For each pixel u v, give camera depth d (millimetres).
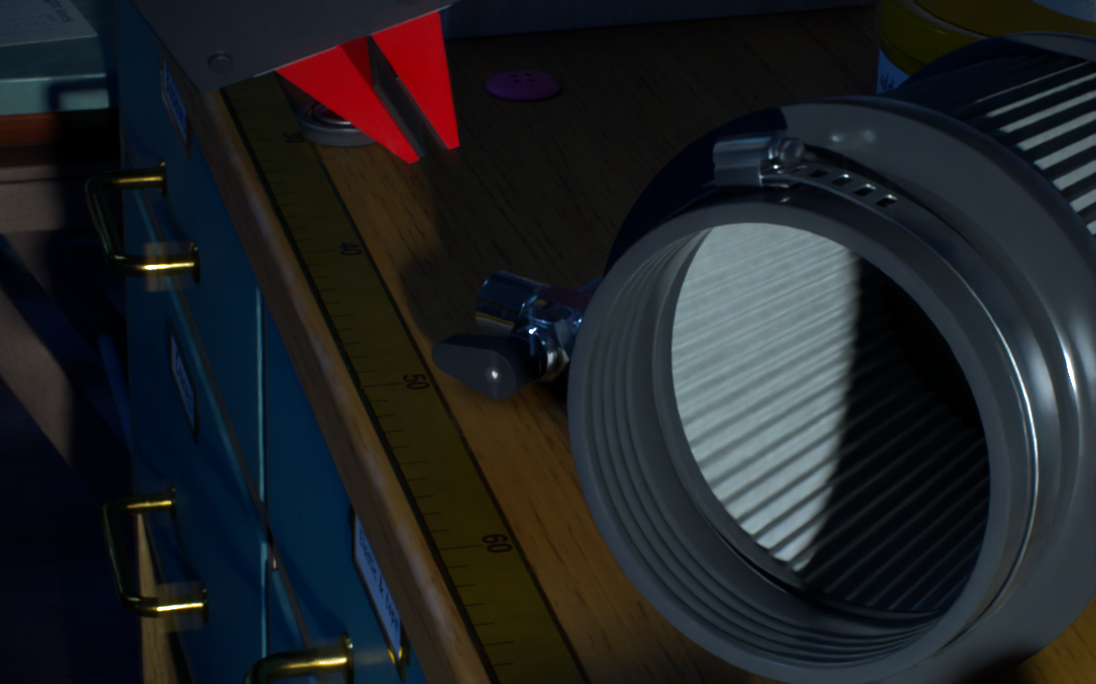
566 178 1050
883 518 798
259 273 1020
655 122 1100
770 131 699
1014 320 680
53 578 2617
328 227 1003
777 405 803
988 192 692
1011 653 723
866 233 674
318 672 984
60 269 2704
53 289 2710
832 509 794
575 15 1185
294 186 1034
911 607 760
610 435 739
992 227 694
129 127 1471
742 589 746
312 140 1074
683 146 1080
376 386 897
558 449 865
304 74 792
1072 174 720
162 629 1635
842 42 1184
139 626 1641
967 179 694
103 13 1680
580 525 825
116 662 2496
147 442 1510
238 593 1233
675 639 772
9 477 2782
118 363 2677
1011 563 687
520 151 1071
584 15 1186
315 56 787
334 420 901
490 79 1128
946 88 753
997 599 693
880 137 704
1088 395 693
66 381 2289
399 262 981
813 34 1191
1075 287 687
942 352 845
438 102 809
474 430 875
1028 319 687
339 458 898
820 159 713
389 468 852
